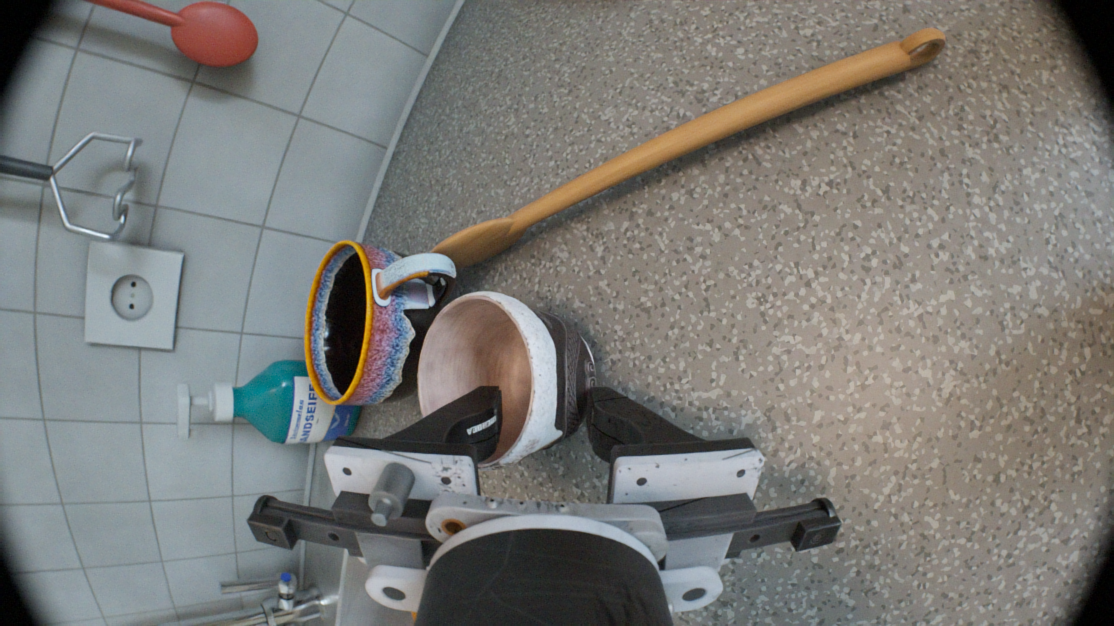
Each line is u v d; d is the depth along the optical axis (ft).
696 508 0.335
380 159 1.159
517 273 0.800
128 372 0.759
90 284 0.599
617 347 0.659
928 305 0.386
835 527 0.312
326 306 0.913
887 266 0.423
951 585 0.308
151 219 0.706
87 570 0.681
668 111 0.632
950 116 0.355
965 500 0.323
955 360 0.358
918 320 0.394
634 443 0.467
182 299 0.845
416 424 0.455
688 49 0.612
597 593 0.200
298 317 1.158
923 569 0.340
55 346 0.563
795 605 0.439
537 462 0.733
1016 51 0.269
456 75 1.018
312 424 1.010
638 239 0.652
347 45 0.908
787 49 0.505
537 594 0.194
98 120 0.501
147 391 0.819
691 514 0.328
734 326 0.550
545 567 0.213
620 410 0.505
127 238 0.668
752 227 0.542
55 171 0.407
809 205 0.492
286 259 1.060
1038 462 0.264
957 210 0.359
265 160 0.895
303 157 0.975
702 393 0.570
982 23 0.296
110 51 0.451
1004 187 0.312
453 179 0.957
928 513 0.353
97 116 0.495
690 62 0.609
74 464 0.644
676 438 0.432
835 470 0.443
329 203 1.096
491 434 0.519
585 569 0.215
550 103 0.793
